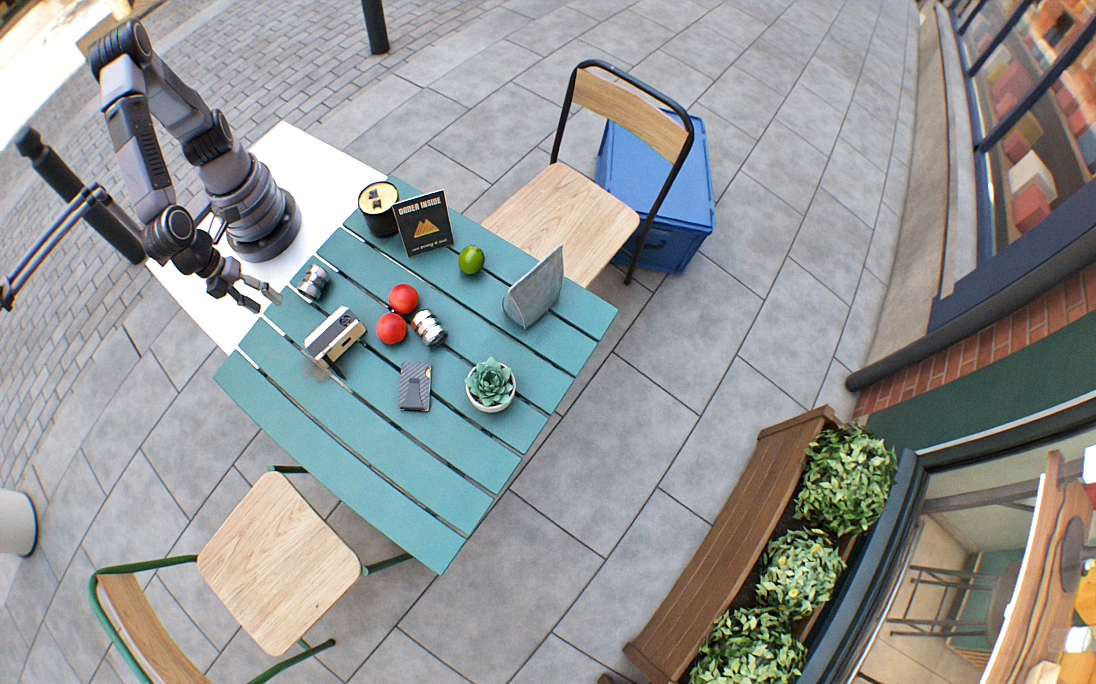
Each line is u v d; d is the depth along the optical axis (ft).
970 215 4.765
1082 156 2.799
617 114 3.750
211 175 2.451
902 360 4.406
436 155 6.281
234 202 2.665
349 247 2.982
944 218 5.214
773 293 5.937
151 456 4.356
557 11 8.036
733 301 5.822
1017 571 2.587
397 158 6.216
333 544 3.049
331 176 3.573
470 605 4.262
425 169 6.172
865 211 6.816
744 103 7.448
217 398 4.747
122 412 4.481
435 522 2.412
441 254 3.016
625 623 4.304
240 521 3.004
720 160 6.766
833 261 6.284
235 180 2.575
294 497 3.140
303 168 3.590
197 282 3.118
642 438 5.071
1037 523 1.967
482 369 2.504
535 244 4.115
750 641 2.809
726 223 6.290
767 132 7.207
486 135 6.494
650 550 4.619
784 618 2.951
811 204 6.670
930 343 3.943
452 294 2.918
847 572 3.467
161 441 4.447
